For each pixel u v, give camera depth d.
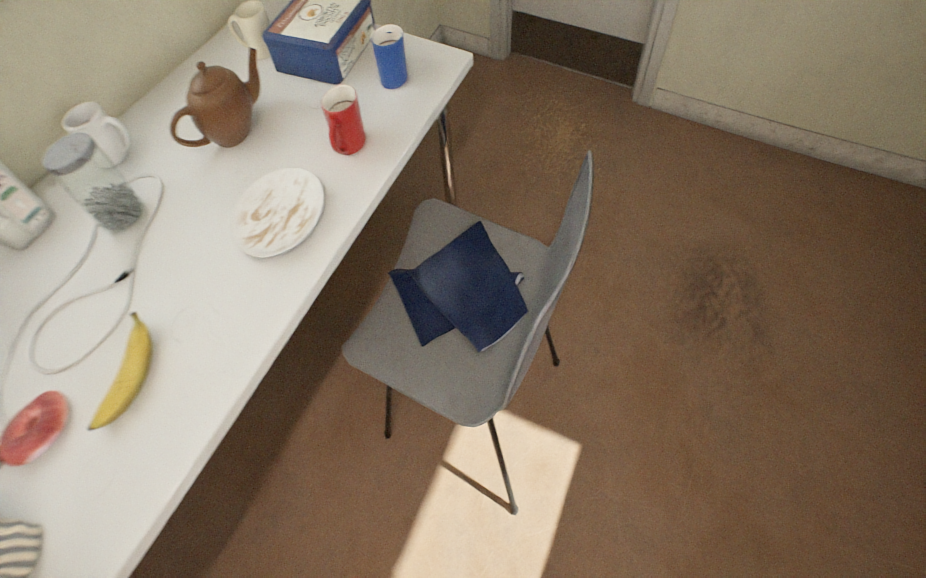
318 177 0.906
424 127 0.965
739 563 1.134
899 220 1.614
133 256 0.835
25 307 0.802
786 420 1.299
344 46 1.042
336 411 1.441
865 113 1.631
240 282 0.787
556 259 0.979
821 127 1.732
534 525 1.221
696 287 1.550
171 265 0.822
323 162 0.928
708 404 1.343
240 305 0.761
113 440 0.657
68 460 0.648
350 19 1.046
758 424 1.300
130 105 1.127
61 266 0.846
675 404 1.352
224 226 0.860
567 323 1.526
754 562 1.132
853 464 1.226
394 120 0.976
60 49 0.972
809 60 1.618
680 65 1.867
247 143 0.984
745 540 1.157
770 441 1.274
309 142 0.965
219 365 0.705
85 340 0.753
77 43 0.995
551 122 2.055
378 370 0.970
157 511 0.600
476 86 2.244
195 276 0.803
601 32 2.020
